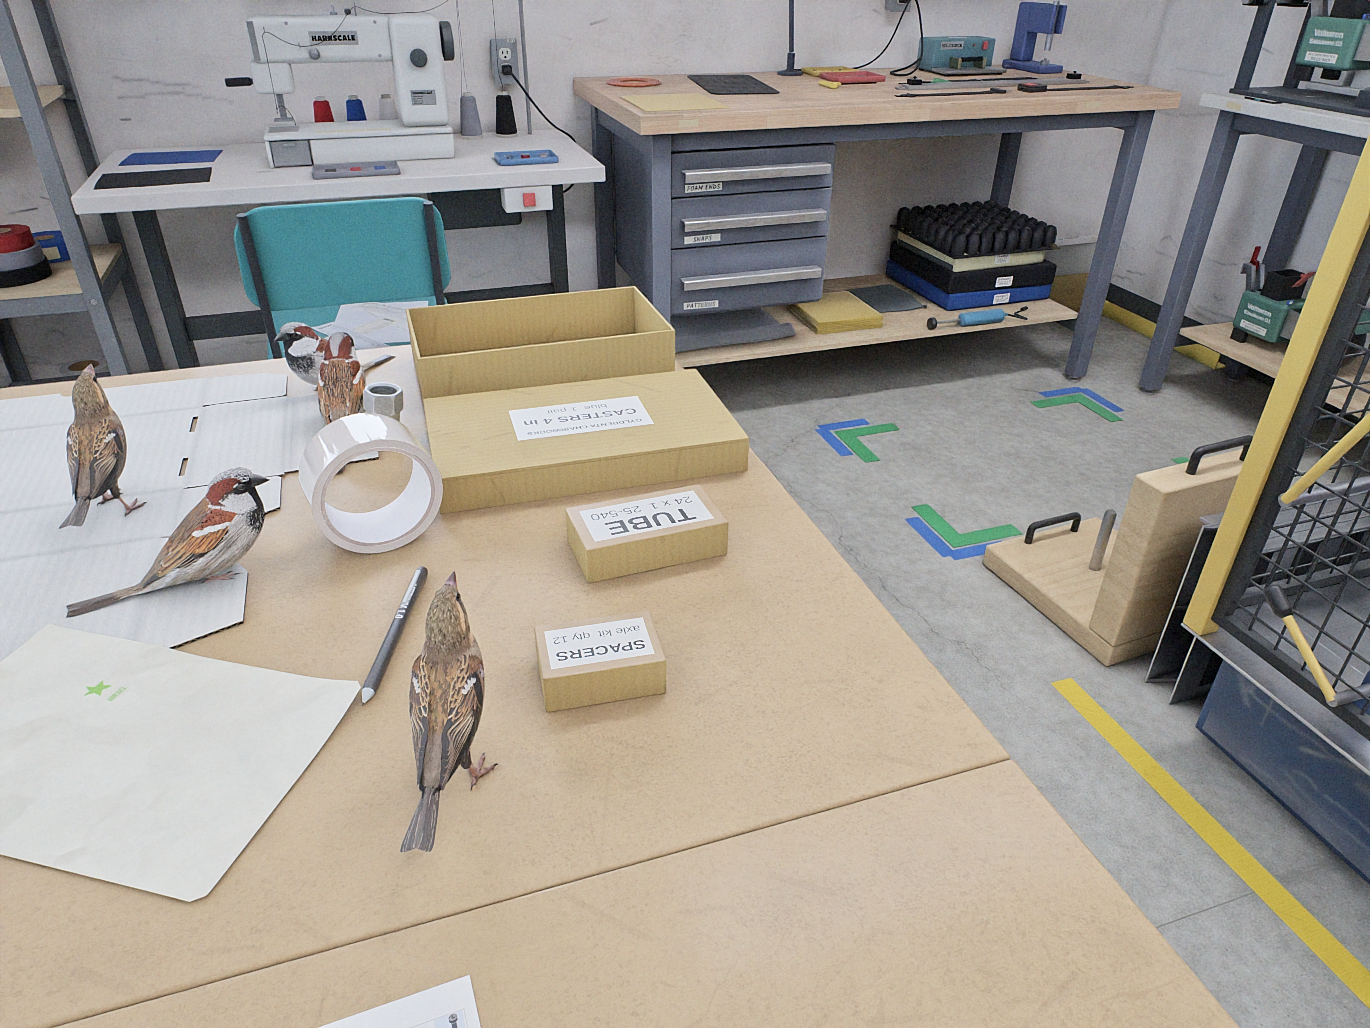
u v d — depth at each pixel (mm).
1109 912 448
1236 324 2801
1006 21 3073
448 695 480
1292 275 2711
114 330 2311
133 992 408
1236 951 1359
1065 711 1778
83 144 2408
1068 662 1898
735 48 2834
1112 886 460
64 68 2316
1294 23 2817
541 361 910
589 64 2723
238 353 2816
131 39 2343
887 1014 404
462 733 477
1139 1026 401
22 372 2635
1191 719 1763
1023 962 425
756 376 3111
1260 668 1492
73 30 2297
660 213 2334
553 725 549
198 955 423
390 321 2243
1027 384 3082
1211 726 1707
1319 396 1308
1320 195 2827
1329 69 2465
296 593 655
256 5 2391
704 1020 401
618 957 425
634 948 429
